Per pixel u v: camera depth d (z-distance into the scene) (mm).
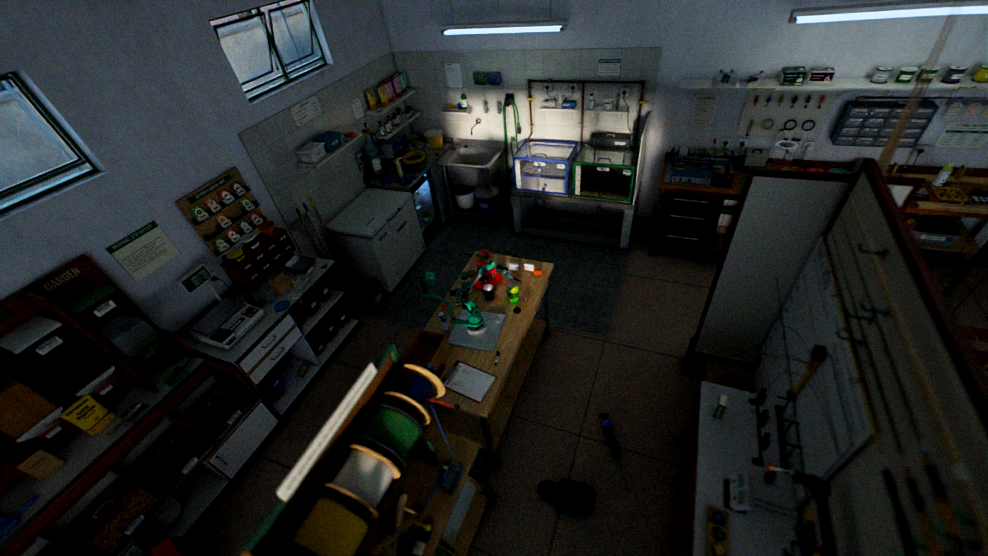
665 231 4522
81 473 2582
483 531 2862
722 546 1964
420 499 2251
